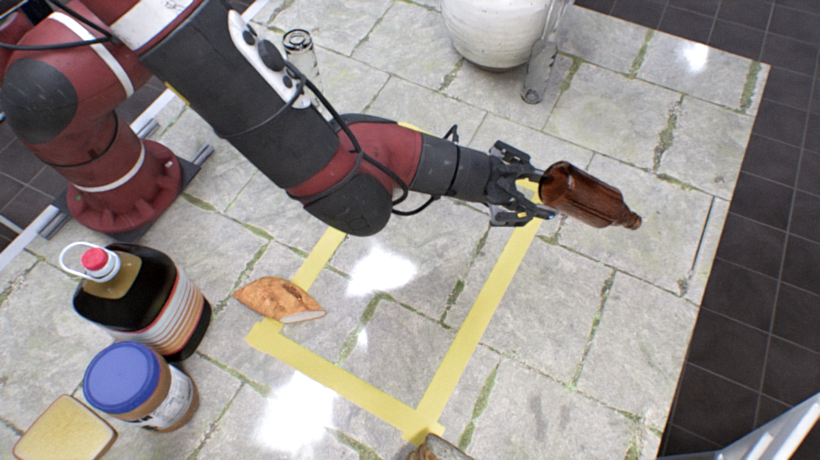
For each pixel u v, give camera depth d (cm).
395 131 71.8
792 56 217.9
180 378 80.1
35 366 90.2
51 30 70.7
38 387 88.4
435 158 72.5
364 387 87.1
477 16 101.6
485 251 98.8
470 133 112.6
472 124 113.7
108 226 99.0
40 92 70.1
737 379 155.2
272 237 101.3
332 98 118.4
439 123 114.1
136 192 98.4
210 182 108.0
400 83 120.1
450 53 124.4
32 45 70.3
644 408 84.5
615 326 91.1
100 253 70.3
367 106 117.0
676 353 88.6
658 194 104.0
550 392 86.0
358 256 98.9
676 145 109.7
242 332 92.2
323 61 124.1
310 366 89.0
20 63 70.2
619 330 90.8
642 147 109.7
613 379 86.8
